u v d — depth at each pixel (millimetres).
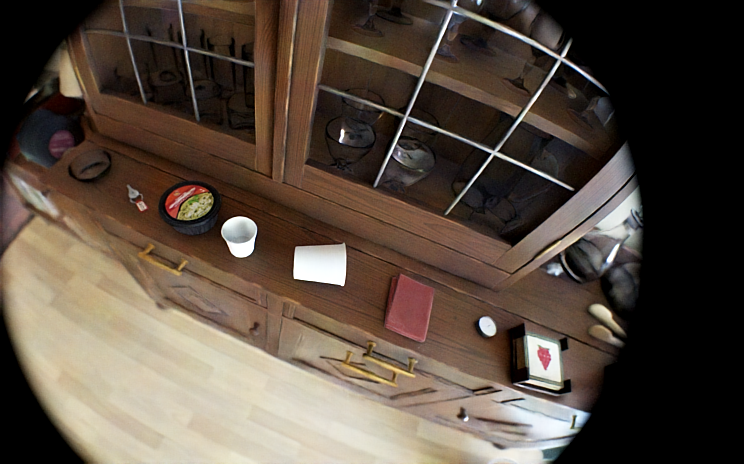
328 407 1175
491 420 816
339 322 499
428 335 505
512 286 596
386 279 558
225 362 1215
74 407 992
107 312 1241
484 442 1161
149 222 549
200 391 1132
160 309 1295
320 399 1189
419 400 863
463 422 954
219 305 871
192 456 992
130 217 548
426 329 499
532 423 690
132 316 1253
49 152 728
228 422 1085
